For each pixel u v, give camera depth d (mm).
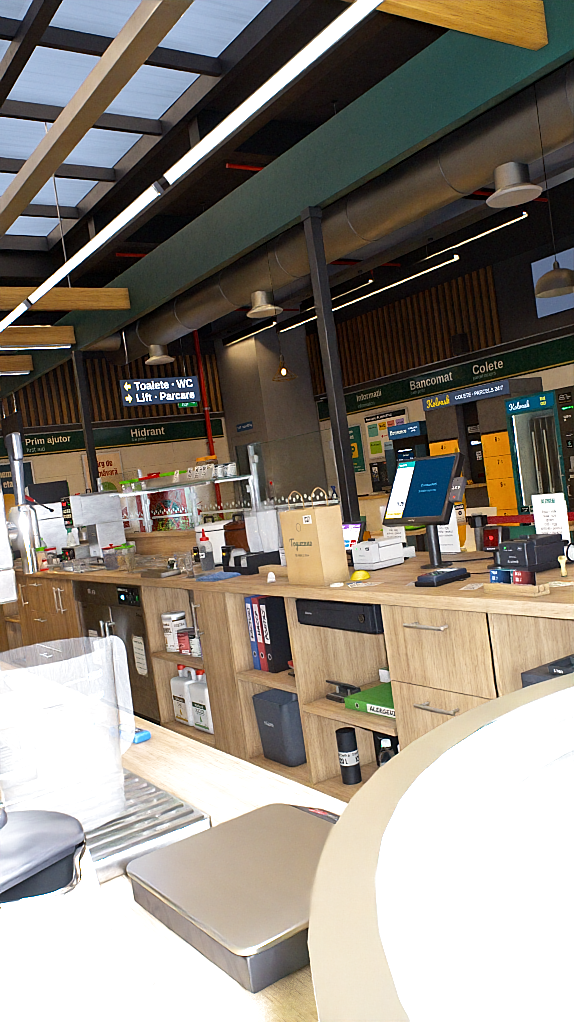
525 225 9434
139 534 5955
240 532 4025
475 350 10283
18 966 413
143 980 626
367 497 11626
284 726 3377
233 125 2885
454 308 10467
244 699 3581
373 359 11884
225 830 869
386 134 3419
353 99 6989
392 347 11542
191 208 9121
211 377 13598
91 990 439
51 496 6693
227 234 4537
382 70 6547
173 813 1043
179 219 9308
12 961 413
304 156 3885
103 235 3903
